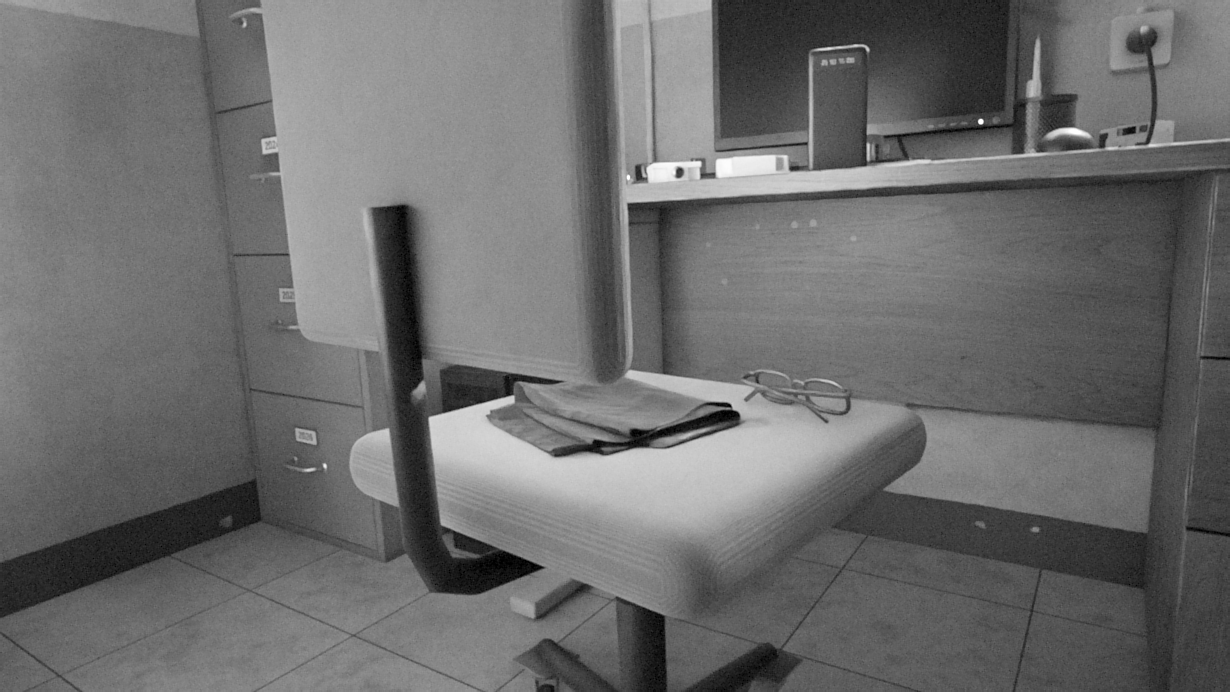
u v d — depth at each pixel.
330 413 1.621
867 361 1.410
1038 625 1.257
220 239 1.745
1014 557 1.472
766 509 0.557
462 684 1.164
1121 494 1.354
